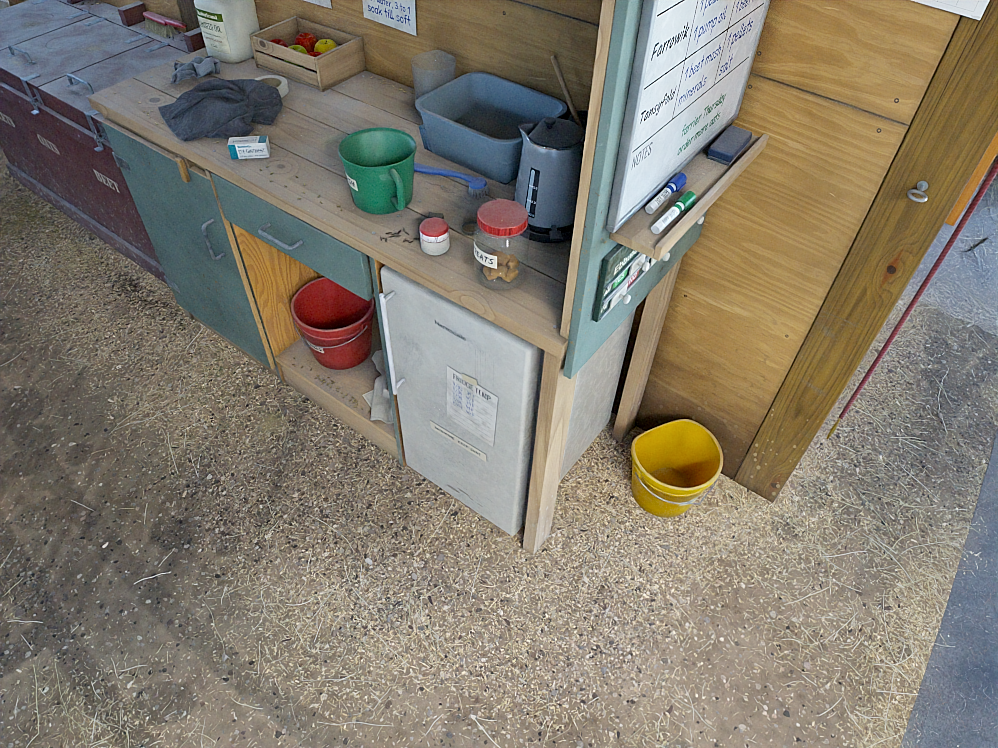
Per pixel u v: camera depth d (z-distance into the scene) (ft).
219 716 5.411
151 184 6.546
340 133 5.830
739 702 5.585
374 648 5.831
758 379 6.023
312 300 7.334
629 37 2.843
